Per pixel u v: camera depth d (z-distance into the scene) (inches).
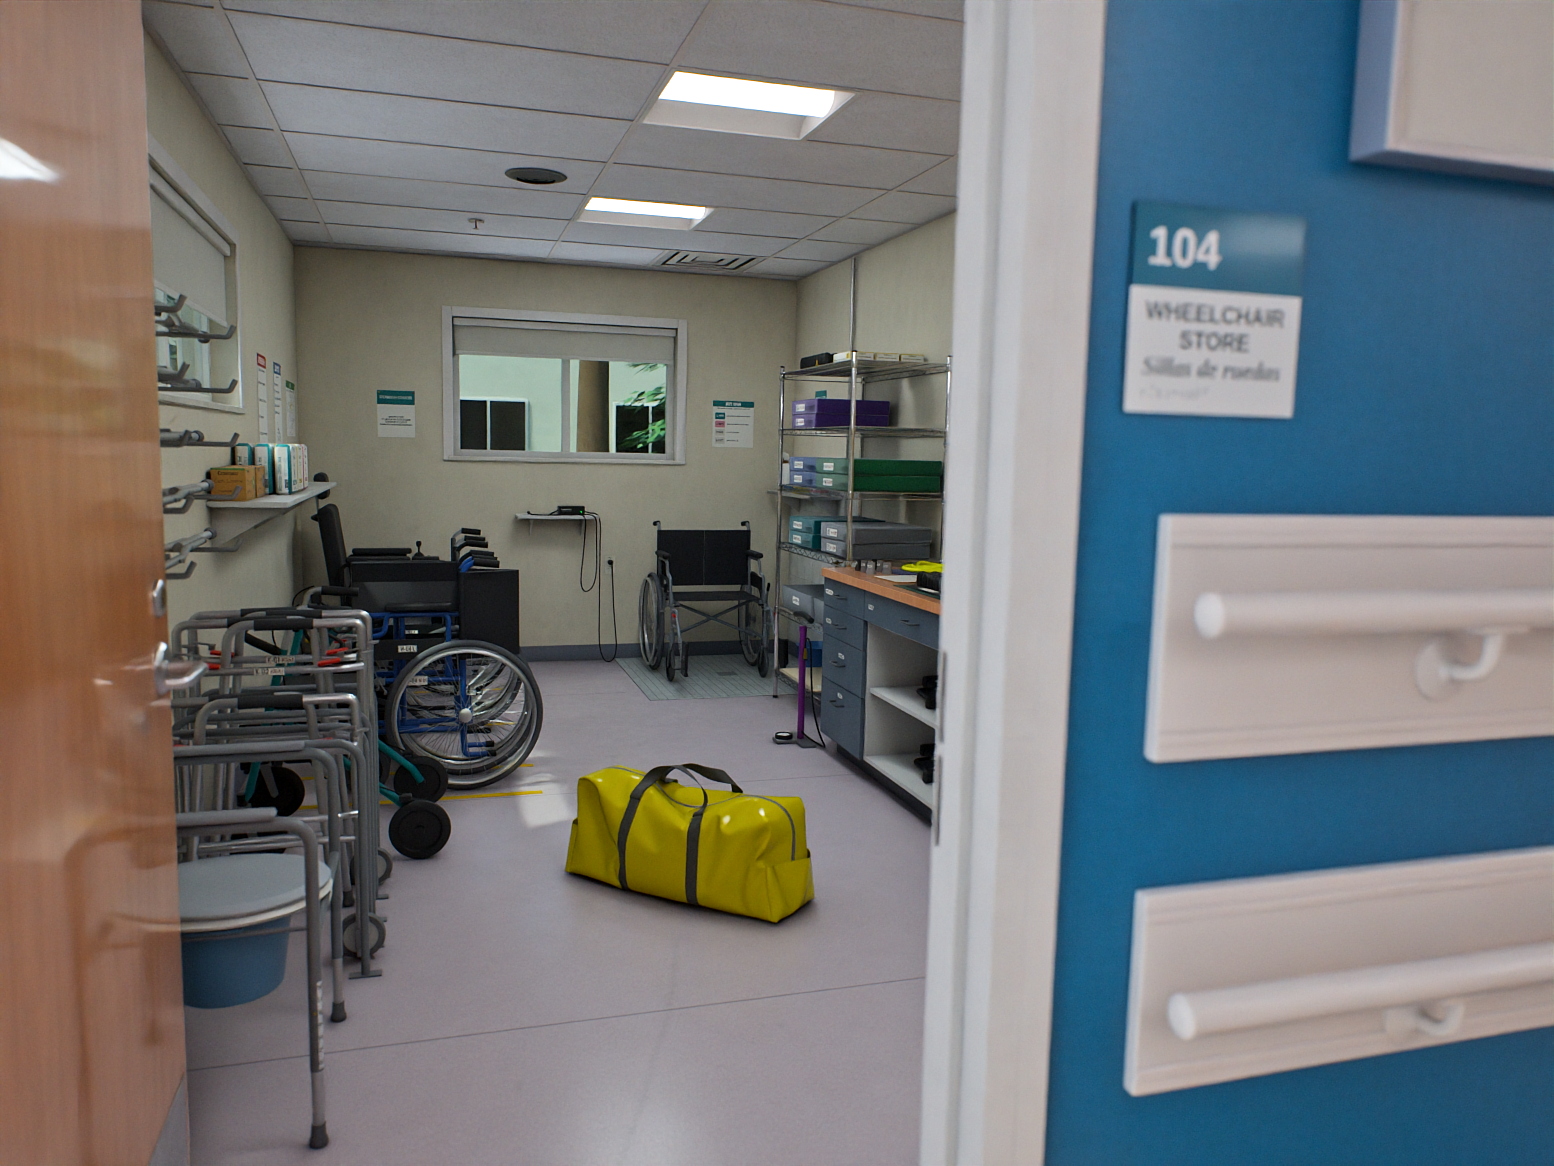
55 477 52.67
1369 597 43.34
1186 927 46.34
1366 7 44.17
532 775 186.80
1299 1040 48.87
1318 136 44.58
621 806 138.39
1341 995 45.07
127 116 66.36
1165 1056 46.82
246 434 187.81
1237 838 47.55
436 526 275.10
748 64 130.86
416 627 189.05
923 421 220.36
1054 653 43.30
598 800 142.78
